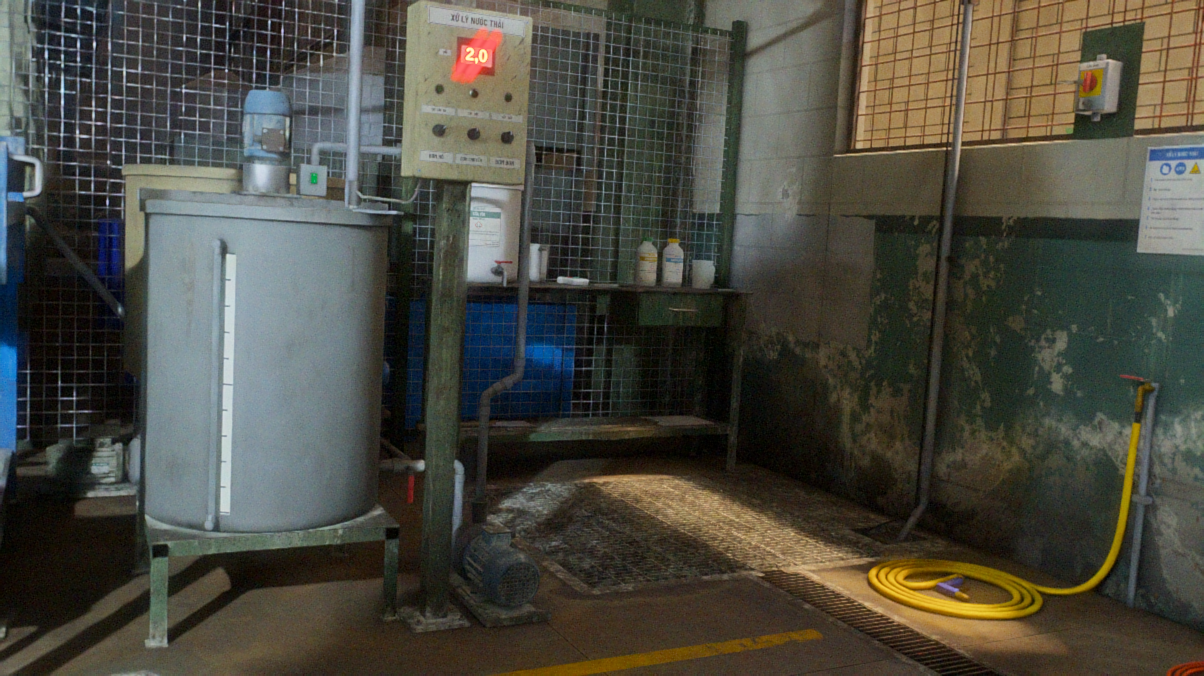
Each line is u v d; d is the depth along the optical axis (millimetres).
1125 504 3130
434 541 2705
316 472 2611
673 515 3949
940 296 3837
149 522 2608
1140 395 3094
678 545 3567
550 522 3754
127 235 3347
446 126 2494
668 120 4907
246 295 2494
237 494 2539
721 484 4502
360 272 2654
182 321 2519
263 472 2546
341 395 2640
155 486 2601
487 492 4135
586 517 3849
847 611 3011
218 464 2530
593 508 3984
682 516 3948
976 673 2620
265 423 2535
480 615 2763
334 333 2604
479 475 3010
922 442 3973
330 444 2630
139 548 2988
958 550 3698
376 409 2799
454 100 2496
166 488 2576
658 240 4953
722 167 5100
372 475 2803
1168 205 3104
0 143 2386
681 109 5470
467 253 3454
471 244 4147
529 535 3594
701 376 5030
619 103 5206
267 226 2488
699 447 5049
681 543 3606
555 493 4189
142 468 2659
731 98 5036
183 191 2675
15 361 3571
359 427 2710
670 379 5613
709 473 4694
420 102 2460
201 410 2523
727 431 4755
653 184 5445
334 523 2670
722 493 4345
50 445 3904
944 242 3821
